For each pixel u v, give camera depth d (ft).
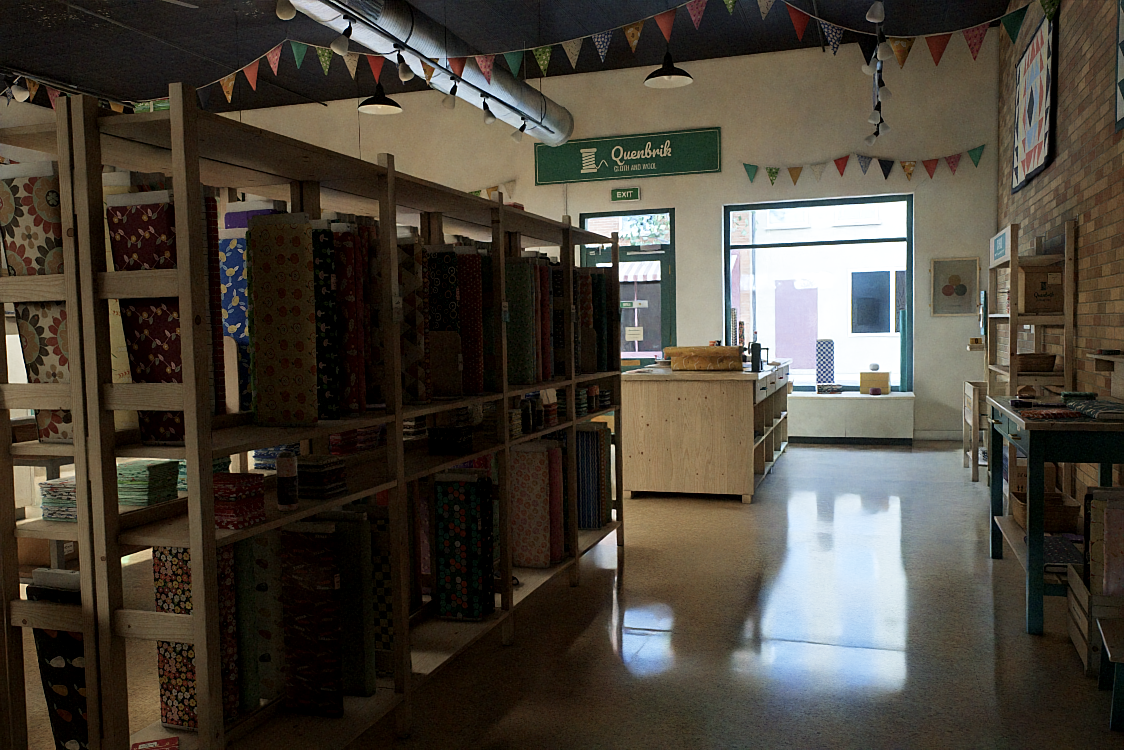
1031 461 12.270
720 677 11.112
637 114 35.030
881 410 31.285
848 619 13.172
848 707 10.180
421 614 11.980
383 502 11.683
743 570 15.887
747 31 30.954
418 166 37.990
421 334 10.478
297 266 8.236
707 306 34.657
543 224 14.050
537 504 14.338
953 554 16.681
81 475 7.010
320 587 8.926
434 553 12.434
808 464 27.517
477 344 11.656
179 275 6.617
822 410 31.885
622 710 10.220
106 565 6.991
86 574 7.055
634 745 9.365
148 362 6.999
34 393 7.160
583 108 35.669
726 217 34.655
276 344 8.350
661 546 17.726
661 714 10.094
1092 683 10.719
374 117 38.474
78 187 6.848
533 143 36.387
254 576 9.179
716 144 34.123
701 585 15.030
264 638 9.433
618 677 11.178
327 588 8.907
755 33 31.187
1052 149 21.693
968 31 19.536
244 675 9.134
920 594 14.299
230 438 7.549
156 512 7.573
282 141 7.616
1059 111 20.876
